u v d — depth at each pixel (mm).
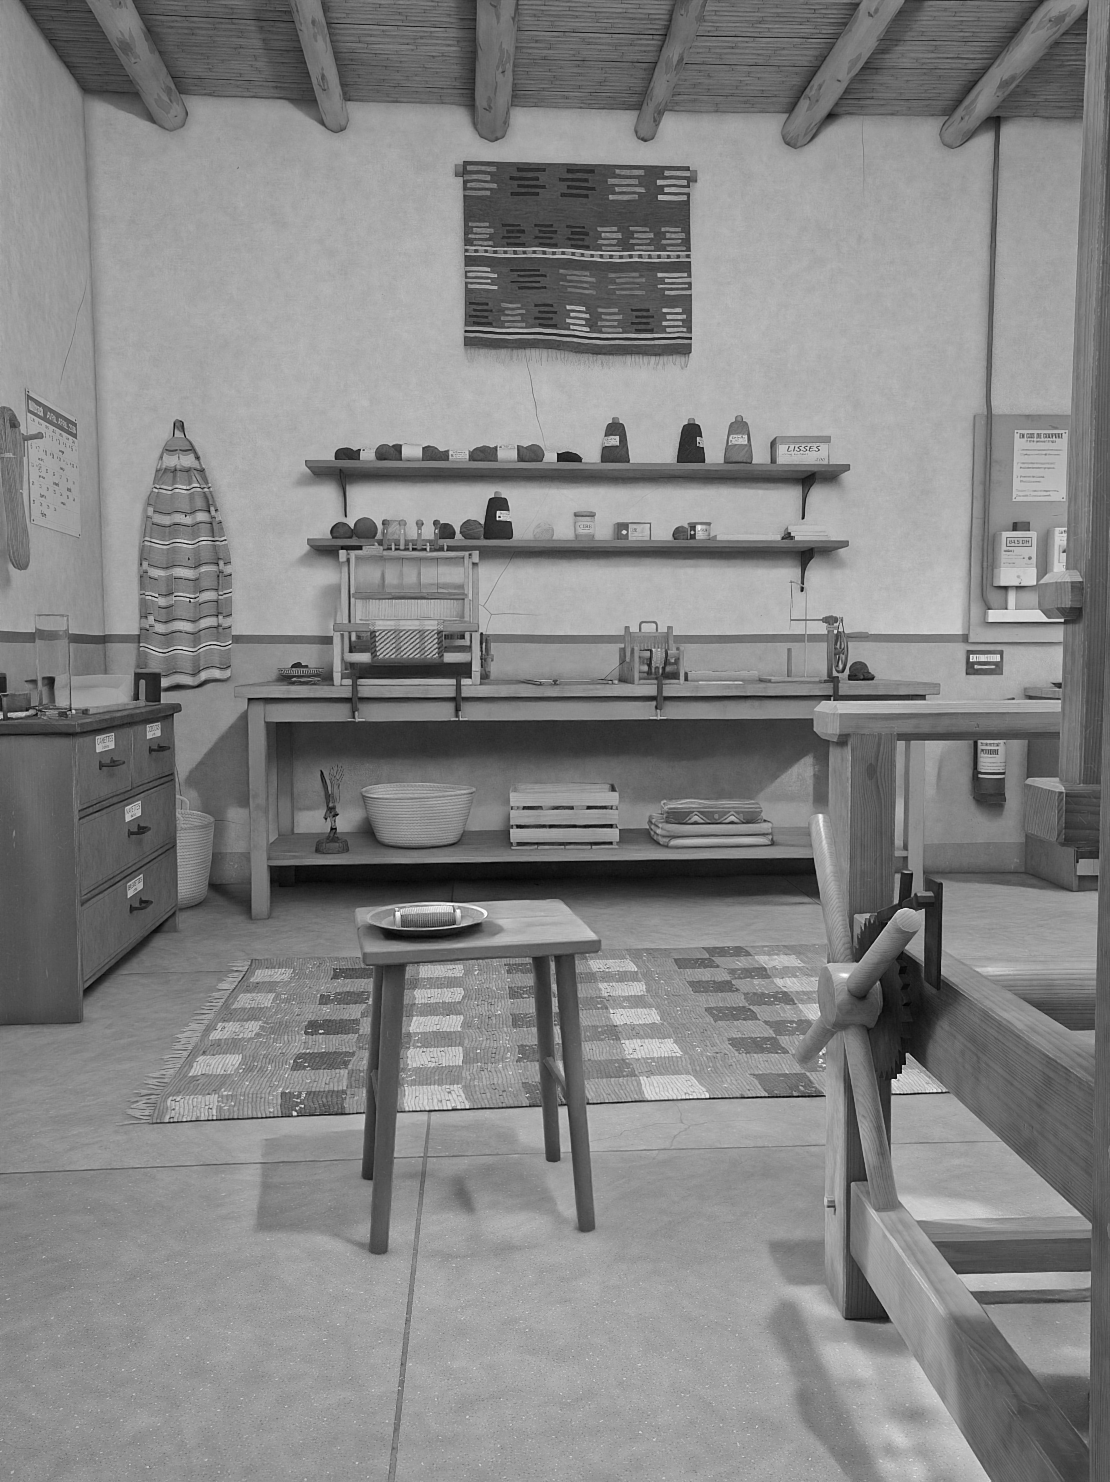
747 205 4645
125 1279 1758
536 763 4742
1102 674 1175
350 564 4206
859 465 4745
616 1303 1683
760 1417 1440
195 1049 2730
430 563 4660
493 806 4743
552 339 4576
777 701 4138
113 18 3733
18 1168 2134
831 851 1512
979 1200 1998
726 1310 1666
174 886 3847
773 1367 1537
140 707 3570
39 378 3947
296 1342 1595
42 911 2925
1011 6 3902
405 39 4071
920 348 4731
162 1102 2414
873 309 4707
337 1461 1366
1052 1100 1054
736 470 4506
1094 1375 977
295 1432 1416
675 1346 1582
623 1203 1982
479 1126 2301
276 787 4681
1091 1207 991
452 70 4279
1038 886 4612
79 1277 1765
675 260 4599
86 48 4152
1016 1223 1706
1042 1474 1089
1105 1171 952
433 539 4436
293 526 4613
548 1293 1709
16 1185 2067
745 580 4749
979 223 4711
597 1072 2566
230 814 4676
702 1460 1365
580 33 4034
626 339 4602
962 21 3989
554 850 4222
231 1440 1404
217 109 4490
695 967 3406
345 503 4582
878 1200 1305
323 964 3451
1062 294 4752
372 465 4401
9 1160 2168
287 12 3907
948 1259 1673
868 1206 1559
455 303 4596
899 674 4817
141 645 4573
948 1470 1353
